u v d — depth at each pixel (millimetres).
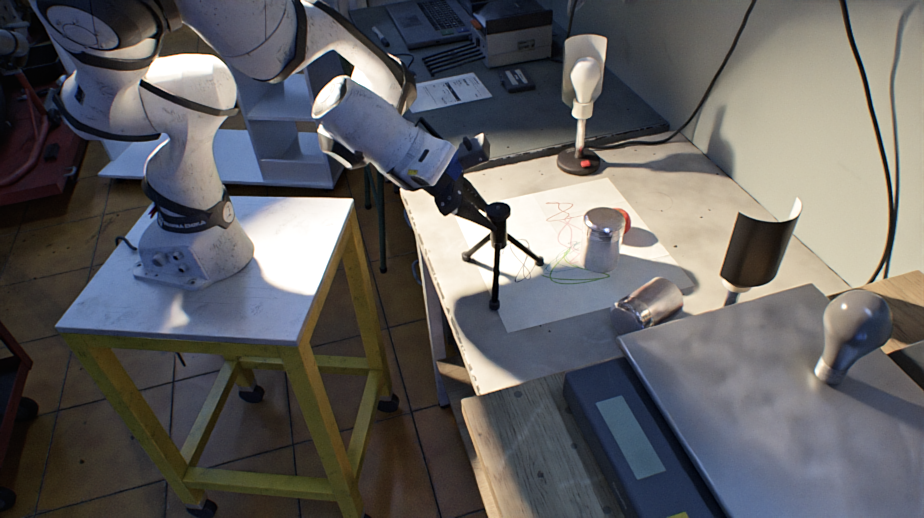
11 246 2435
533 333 979
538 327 988
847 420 586
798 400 606
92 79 827
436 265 1109
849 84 934
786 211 1132
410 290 2135
